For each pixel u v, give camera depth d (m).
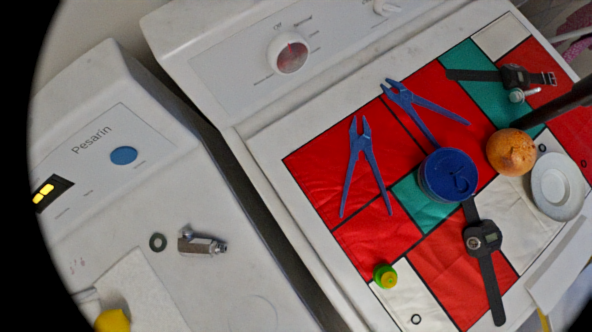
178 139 0.390
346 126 0.432
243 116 0.441
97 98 0.271
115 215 0.387
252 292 0.370
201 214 0.397
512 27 0.514
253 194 0.588
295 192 0.399
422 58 0.478
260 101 0.440
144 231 0.384
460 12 0.515
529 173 0.426
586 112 0.469
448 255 0.383
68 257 0.360
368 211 0.396
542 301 0.360
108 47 0.287
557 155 0.419
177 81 0.323
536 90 0.449
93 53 0.284
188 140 0.405
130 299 0.353
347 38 0.452
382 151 0.423
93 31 0.381
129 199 0.395
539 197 0.401
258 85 0.409
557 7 0.864
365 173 0.412
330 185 0.404
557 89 0.478
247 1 0.313
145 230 0.384
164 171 0.412
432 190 0.357
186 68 0.316
